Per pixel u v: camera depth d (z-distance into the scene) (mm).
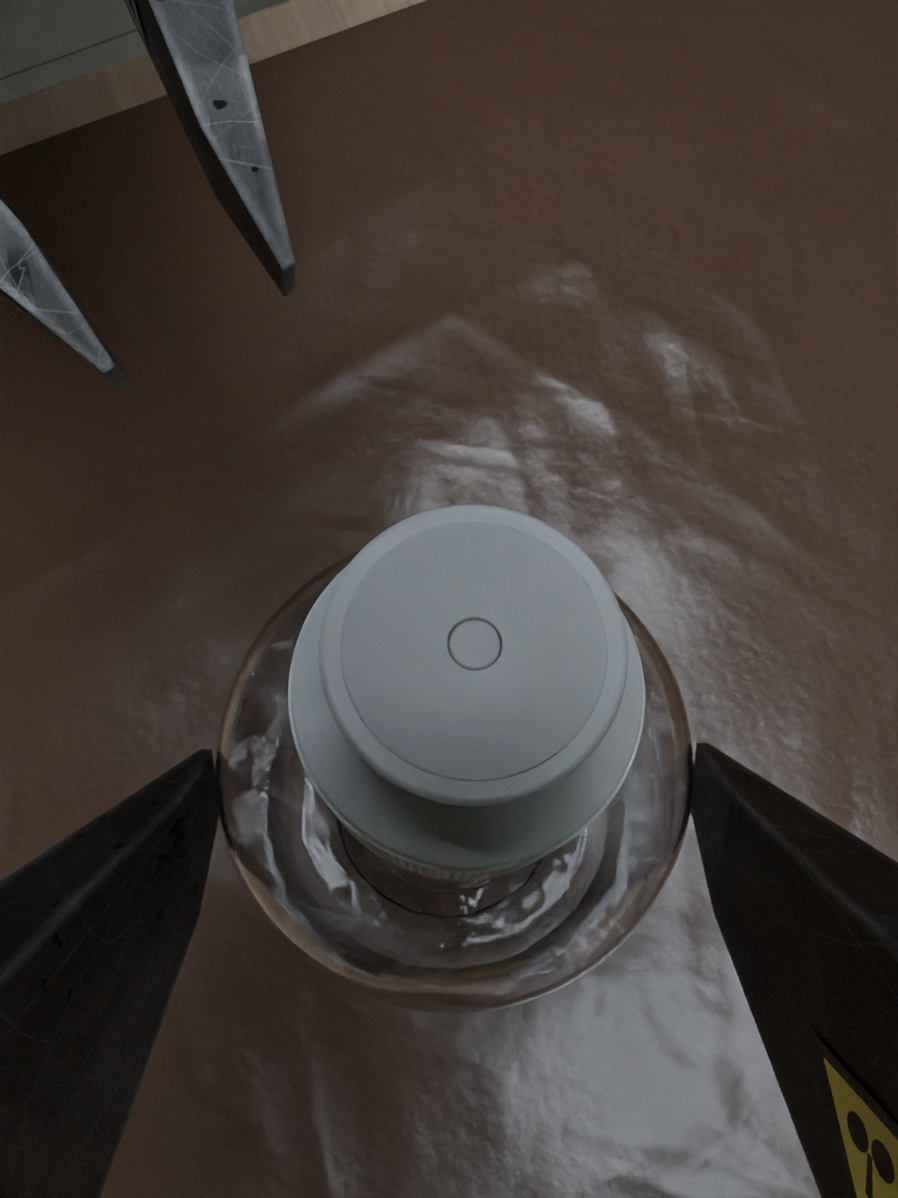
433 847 76
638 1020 228
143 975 101
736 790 109
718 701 244
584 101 285
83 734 246
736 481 257
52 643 251
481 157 281
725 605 250
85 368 268
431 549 69
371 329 269
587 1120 223
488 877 93
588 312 269
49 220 279
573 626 68
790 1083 99
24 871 92
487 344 268
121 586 254
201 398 266
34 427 265
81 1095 90
